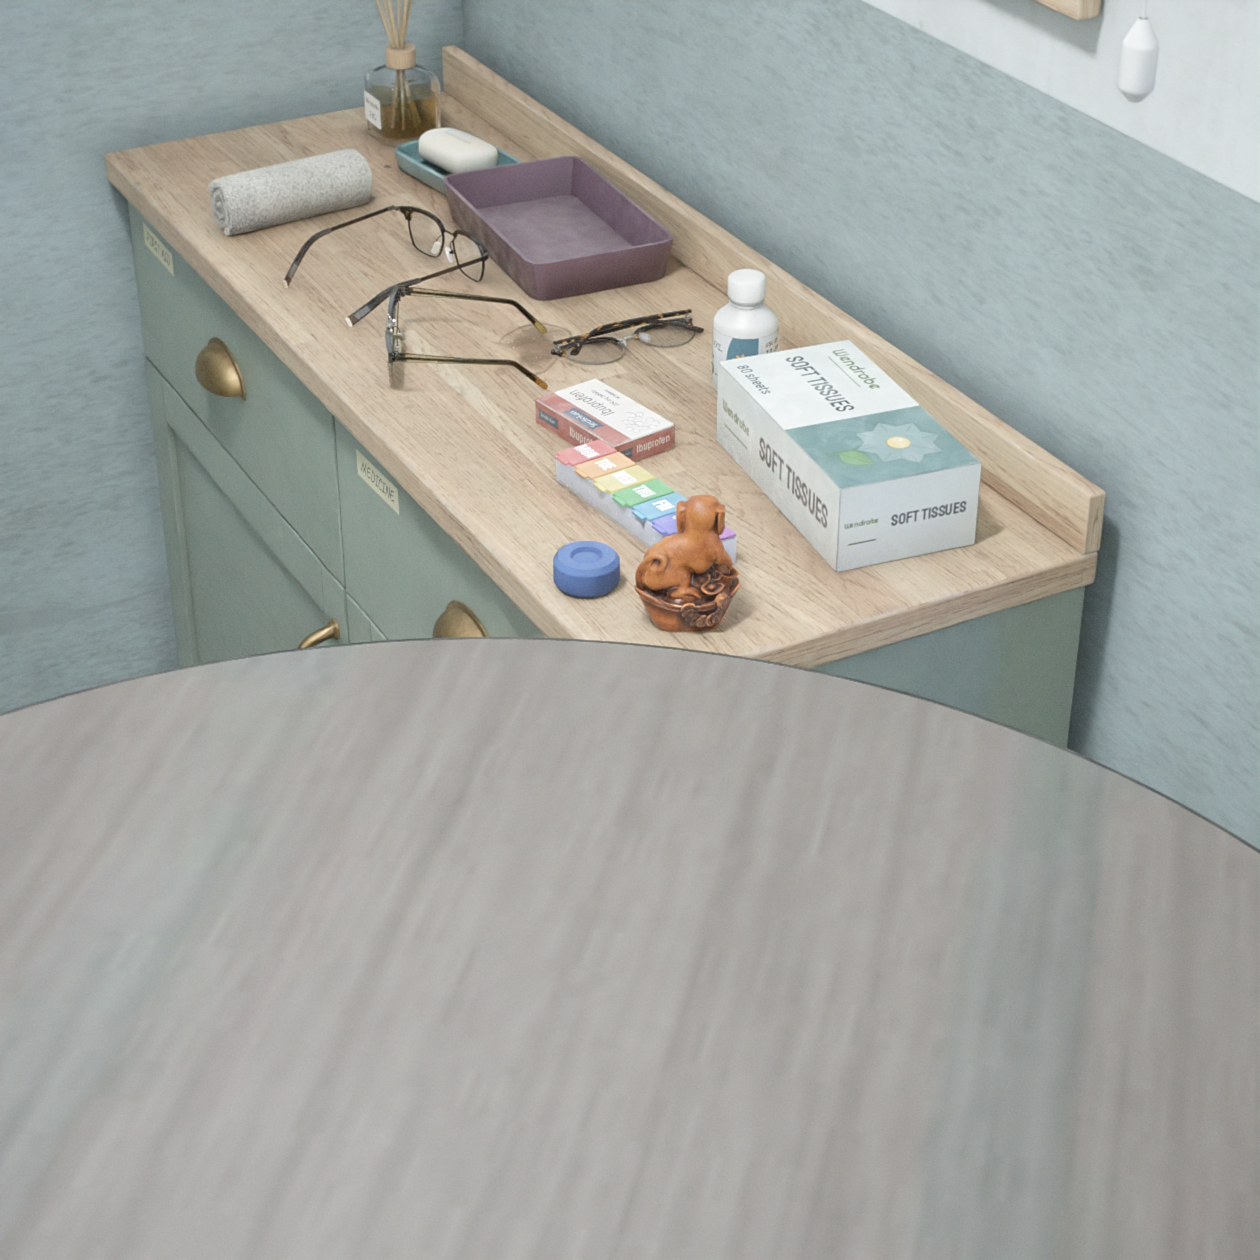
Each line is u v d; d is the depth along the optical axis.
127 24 2.511
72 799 1.201
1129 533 1.845
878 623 1.771
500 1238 0.956
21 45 2.468
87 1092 1.025
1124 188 1.746
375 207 2.412
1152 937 1.112
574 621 1.761
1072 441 1.880
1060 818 1.189
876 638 1.778
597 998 1.077
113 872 1.152
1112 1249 0.951
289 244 2.335
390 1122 1.011
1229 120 1.630
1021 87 1.823
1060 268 1.838
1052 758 1.232
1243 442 1.700
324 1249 0.951
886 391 1.915
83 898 1.135
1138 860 1.161
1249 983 1.085
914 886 1.144
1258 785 1.782
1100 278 1.797
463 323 2.185
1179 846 1.170
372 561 2.149
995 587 1.812
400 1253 0.949
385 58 2.668
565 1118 1.013
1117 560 1.867
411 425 2.018
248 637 2.596
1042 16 1.781
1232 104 1.624
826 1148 0.998
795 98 2.113
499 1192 0.977
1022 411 1.929
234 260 2.303
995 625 1.849
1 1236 0.956
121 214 2.606
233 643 2.656
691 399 2.059
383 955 1.101
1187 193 1.686
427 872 1.153
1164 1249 0.951
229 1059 1.043
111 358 2.680
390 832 1.179
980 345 1.958
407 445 1.989
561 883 1.146
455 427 2.015
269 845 1.170
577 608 1.776
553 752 1.236
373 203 2.420
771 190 2.189
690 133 2.295
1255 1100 1.021
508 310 2.208
